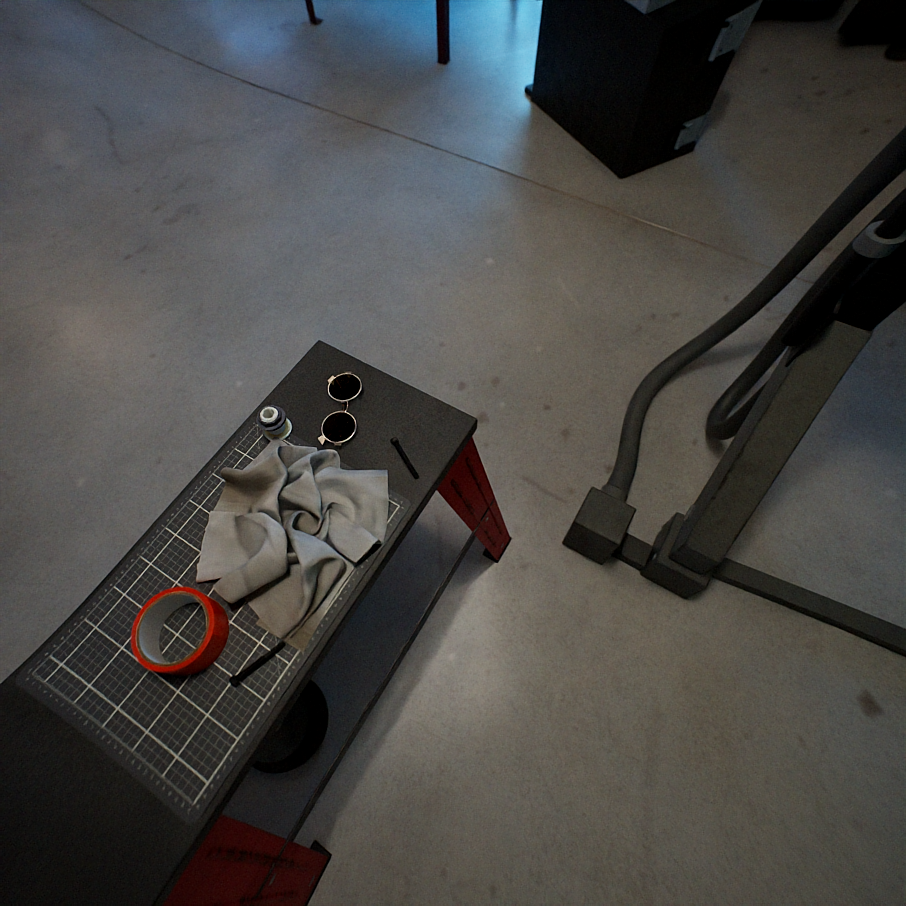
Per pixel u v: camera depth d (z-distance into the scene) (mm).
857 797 1128
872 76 2286
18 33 2539
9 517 1442
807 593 1270
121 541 1403
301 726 1164
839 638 1256
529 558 1360
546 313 1746
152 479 1488
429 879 1059
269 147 2204
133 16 2676
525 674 1232
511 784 1128
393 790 1127
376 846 1084
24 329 1759
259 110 2336
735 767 1138
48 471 1506
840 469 1460
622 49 1779
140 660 651
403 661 1250
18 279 1867
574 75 2024
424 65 2484
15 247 1942
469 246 1901
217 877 719
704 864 1071
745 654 1241
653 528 1392
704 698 1199
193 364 1675
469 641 1268
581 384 1611
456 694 1214
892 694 1208
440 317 1747
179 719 665
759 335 1686
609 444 1512
